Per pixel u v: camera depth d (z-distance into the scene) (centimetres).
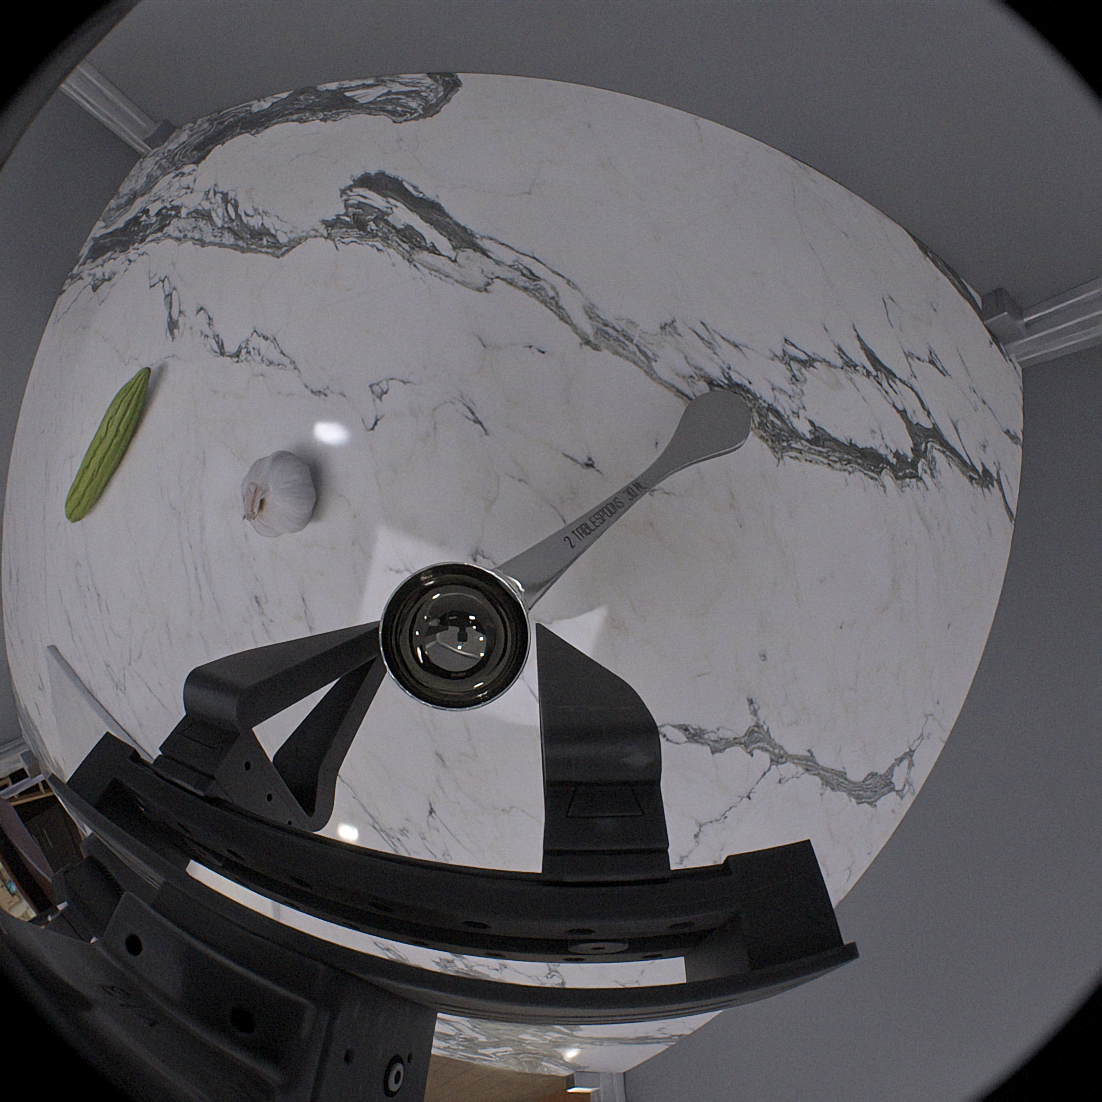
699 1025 26.1
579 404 23.5
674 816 24.5
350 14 12.4
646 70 18.7
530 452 23.6
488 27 16.0
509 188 22.8
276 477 20.0
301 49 15.6
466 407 23.5
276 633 24.3
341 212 23.0
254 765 6.9
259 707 7.3
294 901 5.4
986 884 11.6
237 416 23.7
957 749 22.3
